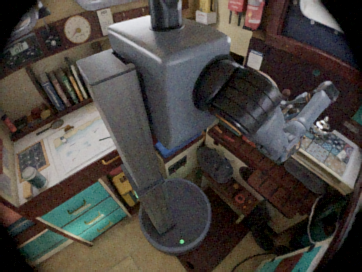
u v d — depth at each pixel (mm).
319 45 747
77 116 1072
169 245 1039
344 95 723
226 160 1257
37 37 707
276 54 912
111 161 826
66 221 909
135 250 1239
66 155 860
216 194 1515
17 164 821
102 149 878
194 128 419
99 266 1161
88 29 835
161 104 340
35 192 725
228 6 948
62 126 1017
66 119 1059
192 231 1090
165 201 775
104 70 311
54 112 1058
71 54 1093
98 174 868
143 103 377
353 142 775
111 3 831
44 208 751
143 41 306
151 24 348
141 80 356
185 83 305
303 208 882
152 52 279
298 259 614
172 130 373
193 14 1217
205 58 297
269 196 931
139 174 533
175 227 1111
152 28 358
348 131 778
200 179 1619
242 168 1191
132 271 1142
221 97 295
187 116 368
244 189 1255
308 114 548
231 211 1409
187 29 342
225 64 303
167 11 315
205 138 1438
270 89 262
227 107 279
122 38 351
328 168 680
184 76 294
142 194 592
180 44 285
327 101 551
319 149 768
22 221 868
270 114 289
